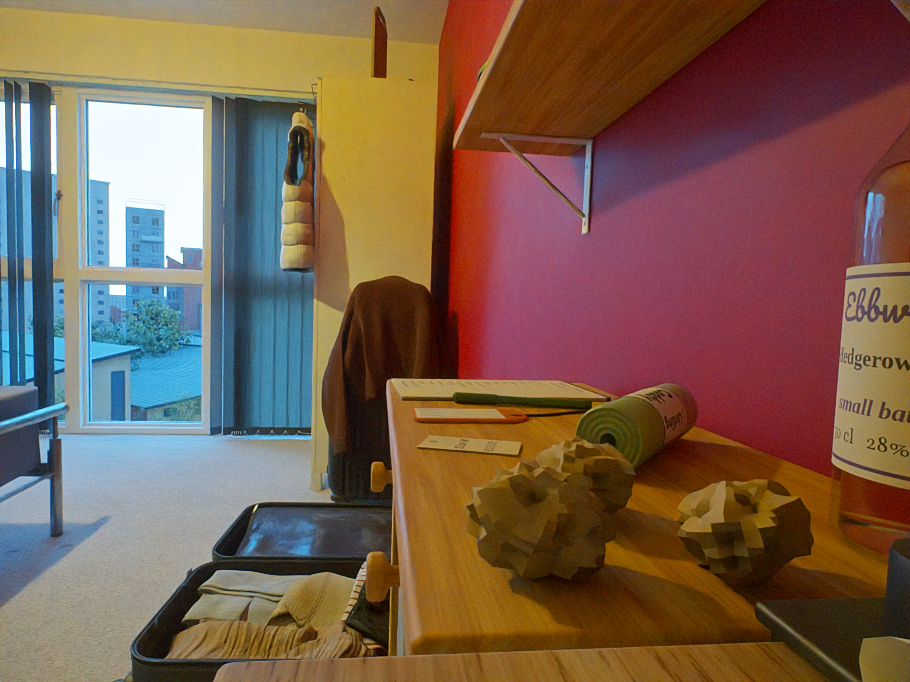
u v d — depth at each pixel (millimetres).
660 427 368
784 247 456
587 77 648
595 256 857
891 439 231
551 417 544
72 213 3447
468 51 2233
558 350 1022
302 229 2415
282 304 3542
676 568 228
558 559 207
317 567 1581
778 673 130
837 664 125
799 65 444
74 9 3204
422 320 2243
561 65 619
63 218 3460
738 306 512
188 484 2642
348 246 2556
